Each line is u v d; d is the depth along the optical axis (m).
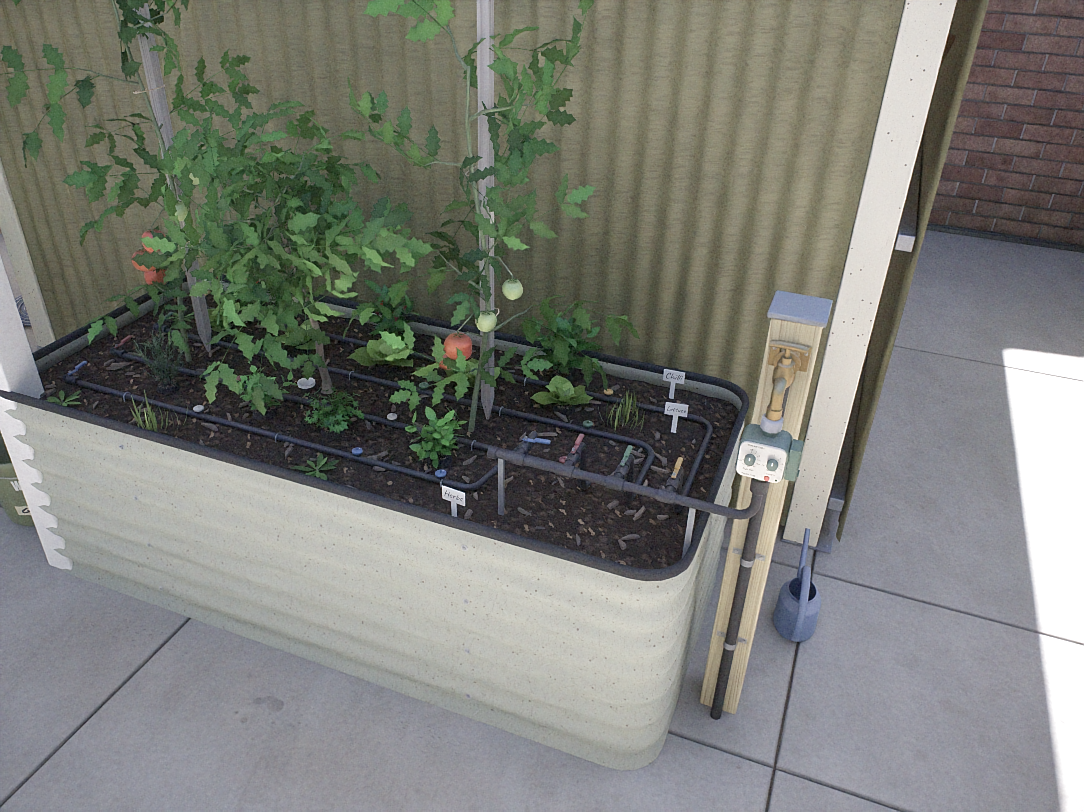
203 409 2.133
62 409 2.070
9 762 1.936
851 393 2.323
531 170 2.369
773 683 2.179
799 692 2.158
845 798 1.914
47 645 2.222
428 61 2.326
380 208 1.741
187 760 1.952
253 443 2.061
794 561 2.567
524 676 1.940
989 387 3.470
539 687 1.932
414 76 2.362
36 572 2.445
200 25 2.527
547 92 1.659
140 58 2.682
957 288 4.293
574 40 1.631
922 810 1.894
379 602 2.000
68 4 2.679
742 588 1.852
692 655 2.250
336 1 2.340
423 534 1.814
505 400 2.257
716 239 2.275
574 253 2.454
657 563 1.746
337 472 1.975
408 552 1.864
